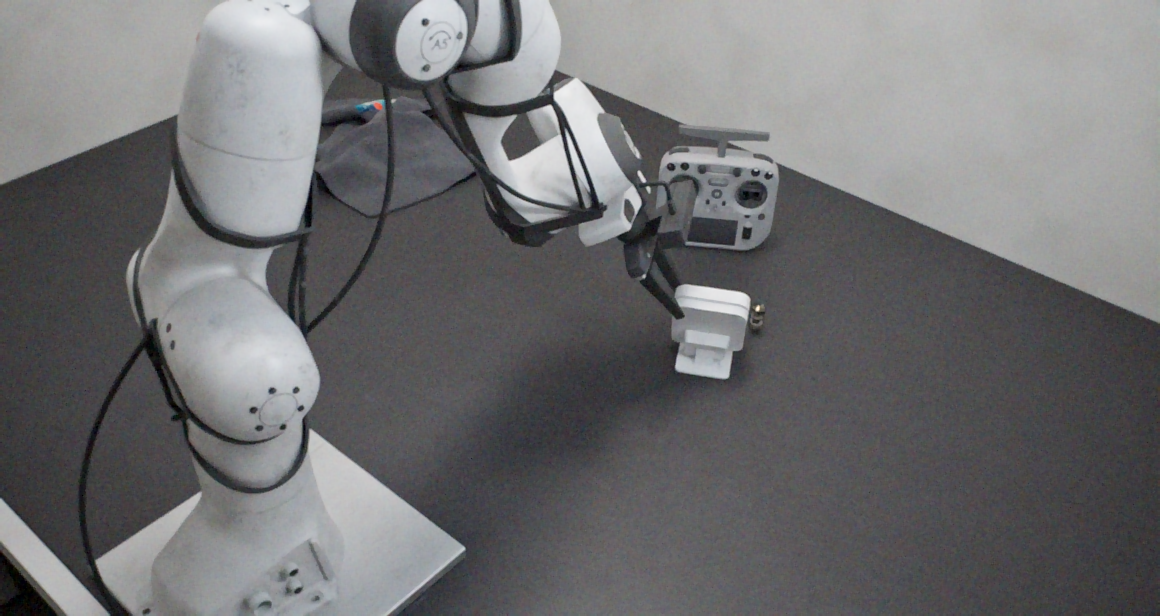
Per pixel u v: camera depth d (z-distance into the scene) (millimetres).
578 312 1520
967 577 1173
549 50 963
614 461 1294
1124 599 1157
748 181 1569
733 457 1305
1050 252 1603
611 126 1149
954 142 1621
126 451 1281
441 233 1665
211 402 840
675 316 1358
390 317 1498
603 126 1144
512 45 927
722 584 1155
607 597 1137
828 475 1287
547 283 1572
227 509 1012
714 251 1650
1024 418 1376
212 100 784
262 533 1029
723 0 1777
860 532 1219
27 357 1408
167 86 1898
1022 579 1173
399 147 1833
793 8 1694
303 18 805
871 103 1684
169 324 882
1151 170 1444
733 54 1818
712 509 1239
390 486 1251
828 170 1804
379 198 1727
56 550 1163
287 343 862
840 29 1656
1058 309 1561
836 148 1771
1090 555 1203
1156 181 1447
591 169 1136
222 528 1029
